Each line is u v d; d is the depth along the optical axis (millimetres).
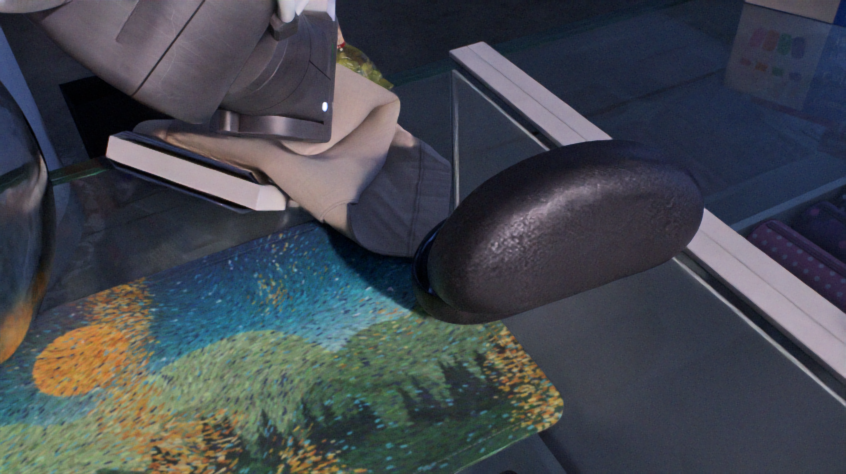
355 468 352
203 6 247
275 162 483
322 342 413
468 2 3037
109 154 532
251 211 483
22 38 2960
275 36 281
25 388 398
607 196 355
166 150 531
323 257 467
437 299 389
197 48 252
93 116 1891
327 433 368
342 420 373
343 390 387
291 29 280
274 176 483
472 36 2799
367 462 354
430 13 2972
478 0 3048
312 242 479
